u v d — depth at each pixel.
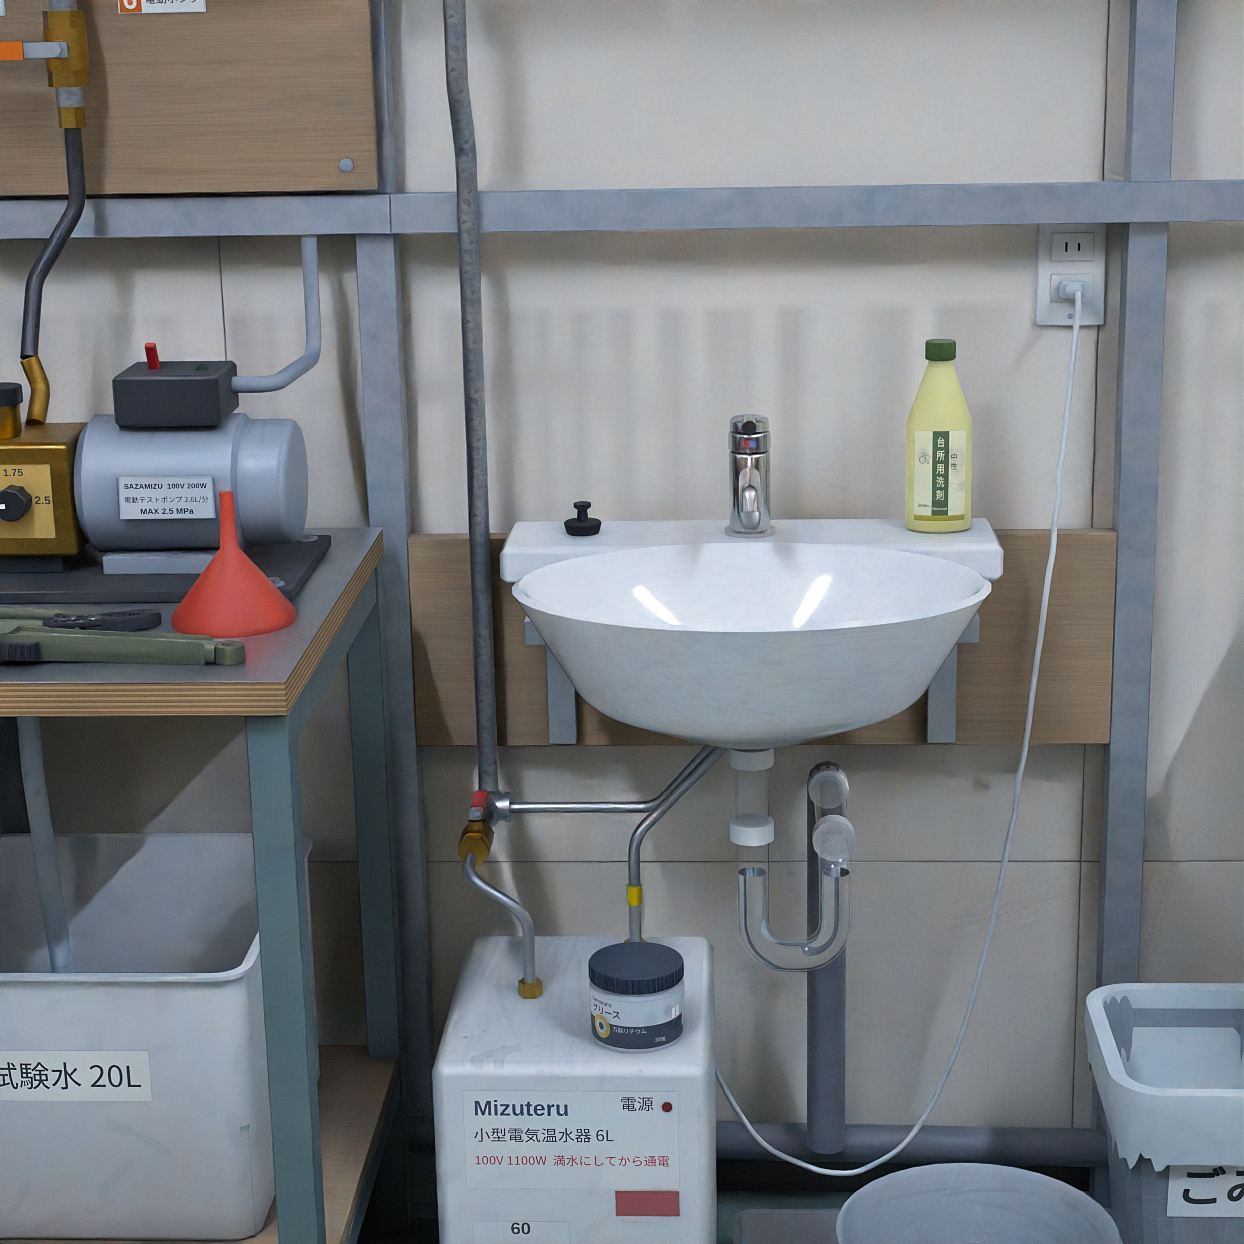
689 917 2.682
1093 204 2.393
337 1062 2.610
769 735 2.165
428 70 2.452
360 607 2.379
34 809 2.386
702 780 2.639
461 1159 2.265
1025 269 2.474
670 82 2.443
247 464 2.239
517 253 2.496
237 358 2.541
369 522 2.535
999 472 2.532
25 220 2.451
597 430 2.542
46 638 2.028
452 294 2.511
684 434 2.538
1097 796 2.621
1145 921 2.656
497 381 2.533
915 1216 2.341
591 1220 2.275
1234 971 2.666
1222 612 2.559
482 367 2.450
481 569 2.500
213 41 2.381
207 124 2.403
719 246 2.484
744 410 2.528
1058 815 2.629
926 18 2.413
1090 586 2.512
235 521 2.126
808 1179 2.751
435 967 2.714
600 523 2.450
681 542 2.409
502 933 2.699
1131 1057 2.564
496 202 2.422
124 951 2.559
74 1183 2.236
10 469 2.249
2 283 2.532
